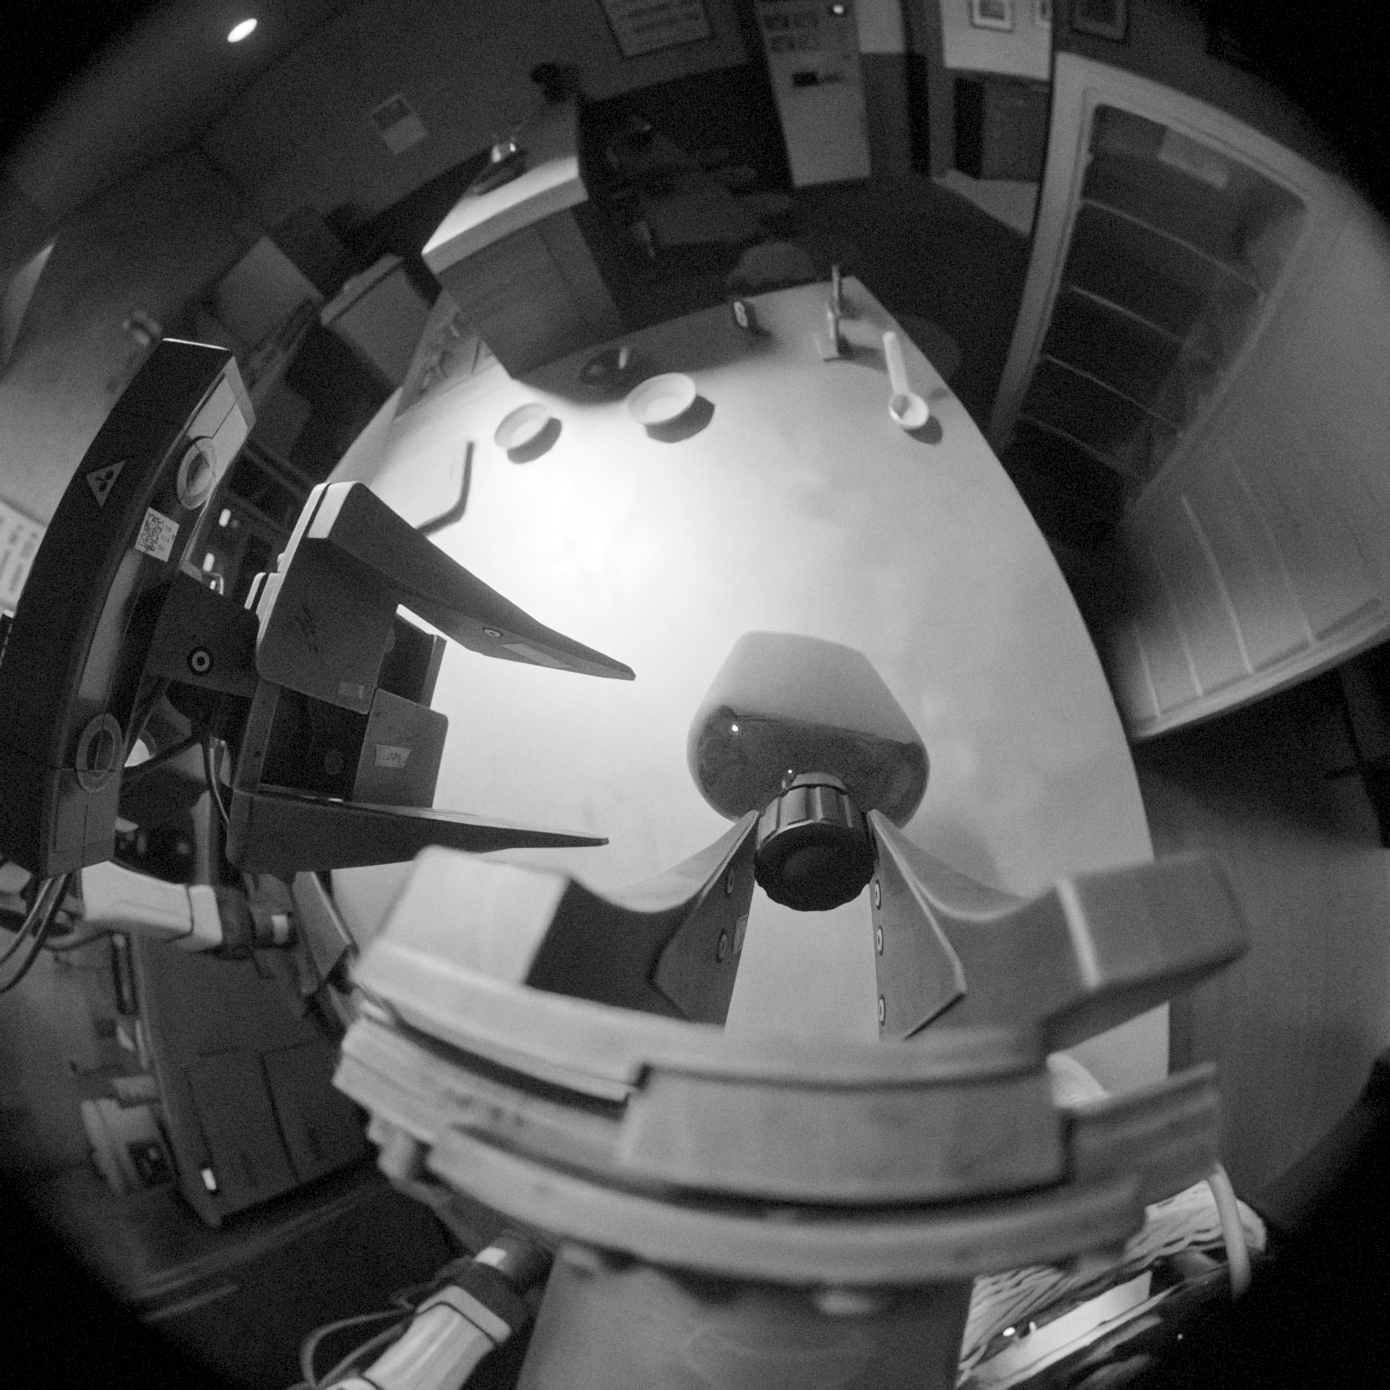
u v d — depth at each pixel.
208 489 0.079
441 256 0.459
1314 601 0.293
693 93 1.674
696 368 0.574
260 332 1.702
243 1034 0.816
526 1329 0.597
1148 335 0.620
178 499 0.069
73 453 0.840
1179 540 0.612
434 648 0.187
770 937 0.345
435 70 1.198
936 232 1.780
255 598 0.104
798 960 0.333
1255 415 0.332
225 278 1.309
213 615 0.090
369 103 1.246
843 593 0.420
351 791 0.136
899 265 1.732
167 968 0.690
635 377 0.600
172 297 1.167
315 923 0.440
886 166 2.135
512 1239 0.240
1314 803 0.595
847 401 0.489
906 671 0.382
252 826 0.085
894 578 0.410
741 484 0.489
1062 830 0.300
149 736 0.126
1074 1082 0.188
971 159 1.836
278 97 0.904
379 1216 0.720
